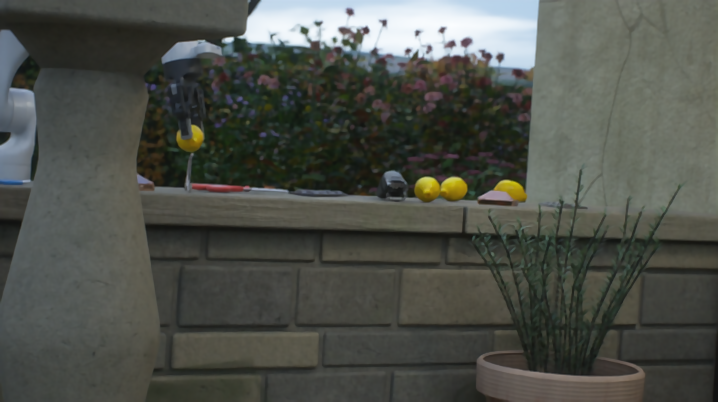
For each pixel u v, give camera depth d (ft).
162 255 8.751
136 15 6.569
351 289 9.362
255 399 9.079
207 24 6.728
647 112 11.647
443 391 9.709
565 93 12.654
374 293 9.441
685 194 11.202
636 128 11.764
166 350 8.827
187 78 9.275
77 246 6.804
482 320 9.825
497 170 24.437
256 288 9.043
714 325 10.796
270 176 22.552
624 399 8.725
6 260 8.346
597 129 12.227
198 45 9.164
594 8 12.326
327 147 23.311
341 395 9.378
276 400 9.168
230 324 8.981
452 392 9.742
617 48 12.024
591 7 12.364
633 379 8.774
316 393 9.294
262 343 9.079
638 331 10.444
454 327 9.758
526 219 9.827
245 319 9.022
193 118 9.426
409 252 9.529
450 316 9.707
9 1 6.313
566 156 12.607
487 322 9.845
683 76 11.273
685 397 10.676
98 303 6.789
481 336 9.840
